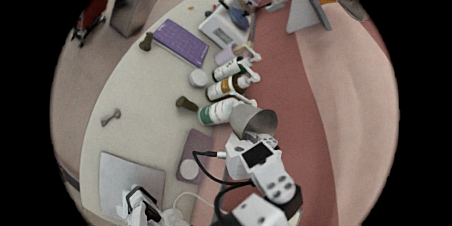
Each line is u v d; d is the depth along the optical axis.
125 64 0.265
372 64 0.127
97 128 0.199
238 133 0.228
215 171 0.345
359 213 0.059
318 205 0.146
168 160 0.318
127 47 0.932
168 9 1.281
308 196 0.171
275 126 0.241
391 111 0.070
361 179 0.101
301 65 0.309
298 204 0.081
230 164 0.147
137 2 0.554
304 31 0.342
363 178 0.098
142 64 0.301
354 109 0.165
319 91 0.245
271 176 0.095
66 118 0.424
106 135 0.215
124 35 0.876
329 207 0.127
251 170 0.106
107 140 0.215
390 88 0.072
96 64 0.695
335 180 0.147
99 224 0.218
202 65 0.447
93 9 0.284
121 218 0.165
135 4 0.569
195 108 0.371
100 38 0.681
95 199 0.137
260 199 0.080
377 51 0.101
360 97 0.157
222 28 0.426
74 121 0.508
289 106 0.293
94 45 0.640
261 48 0.483
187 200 0.325
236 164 0.142
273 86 0.357
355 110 0.162
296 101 0.283
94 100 0.694
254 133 0.231
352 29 0.180
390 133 0.065
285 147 0.257
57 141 0.266
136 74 0.288
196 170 0.355
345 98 0.188
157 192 0.263
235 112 0.247
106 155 0.197
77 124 0.534
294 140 0.249
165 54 0.353
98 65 0.713
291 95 0.301
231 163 0.146
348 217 0.078
